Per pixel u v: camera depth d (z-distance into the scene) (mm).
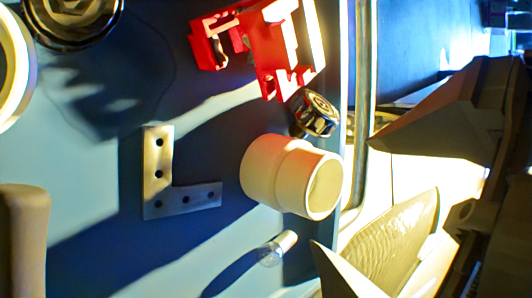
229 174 219
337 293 102
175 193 185
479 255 86
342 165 208
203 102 192
